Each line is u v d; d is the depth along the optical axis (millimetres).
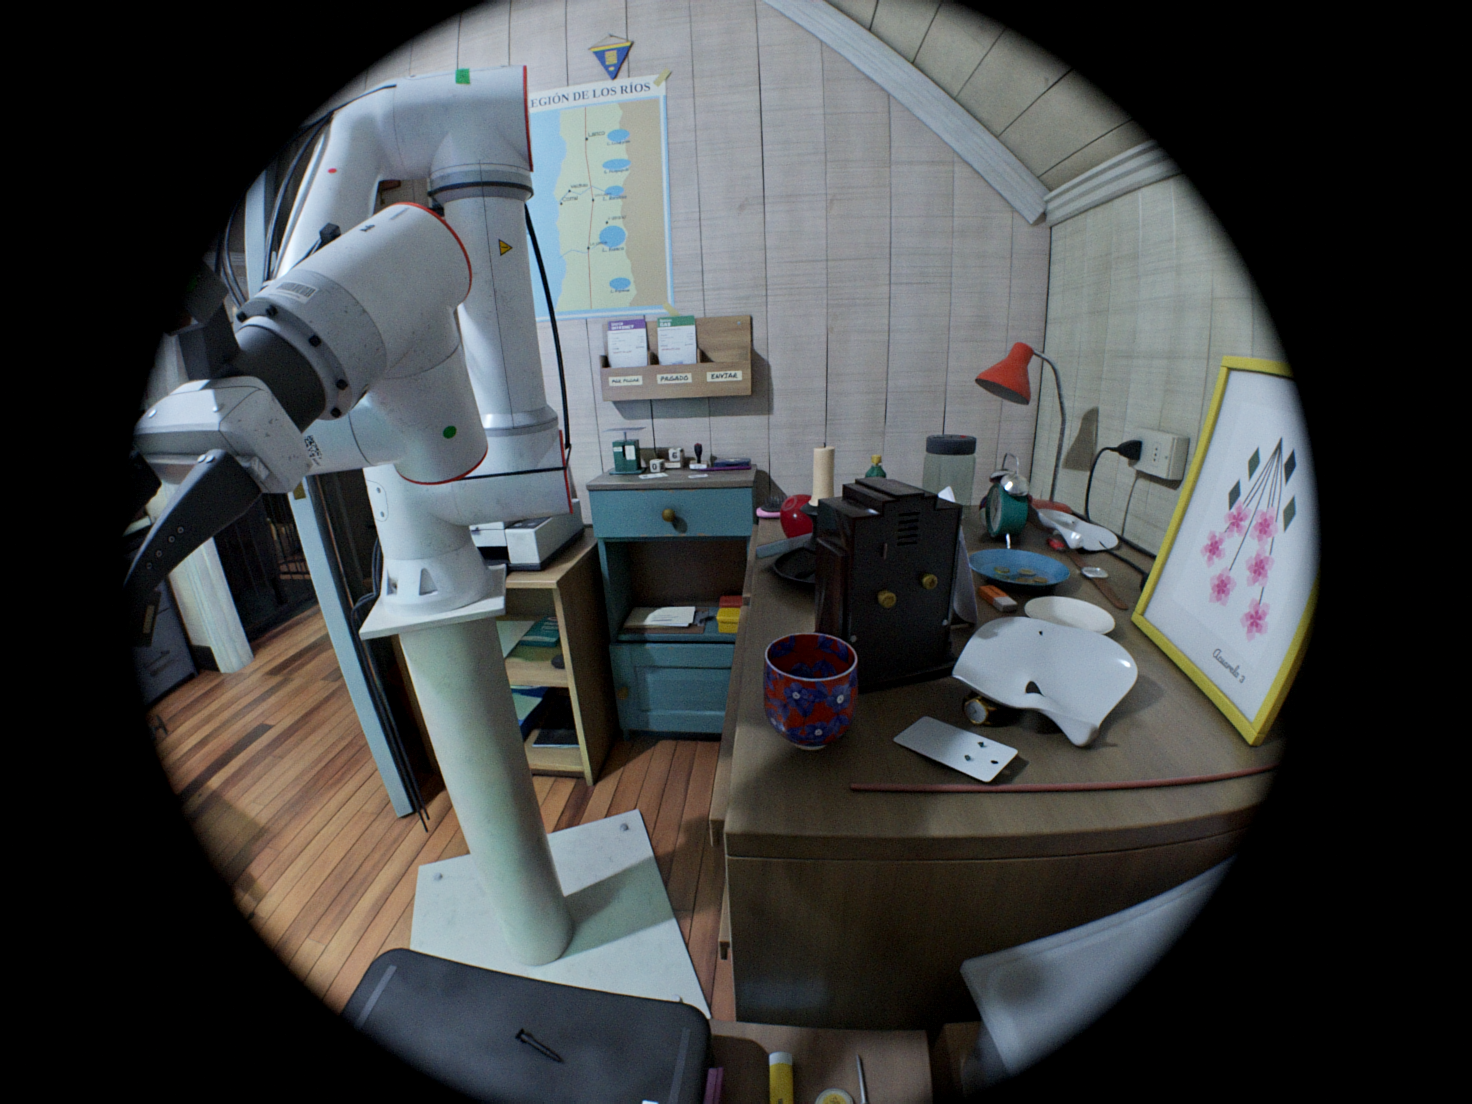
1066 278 1137
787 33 1089
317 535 1022
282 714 1698
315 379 247
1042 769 394
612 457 1496
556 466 654
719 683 1438
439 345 332
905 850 352
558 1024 311
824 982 415
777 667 463
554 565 1252
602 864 1137
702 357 1370
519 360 603
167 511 169
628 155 1223
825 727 405
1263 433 425
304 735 1590
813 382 1372
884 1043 333
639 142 1210
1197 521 520
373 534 1666
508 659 1405
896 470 1426
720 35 1105
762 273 1294
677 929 983
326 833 1207
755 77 1135
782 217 1243
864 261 1259
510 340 589
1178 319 779
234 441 190
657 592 1597
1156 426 868
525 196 554
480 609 659
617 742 1560
